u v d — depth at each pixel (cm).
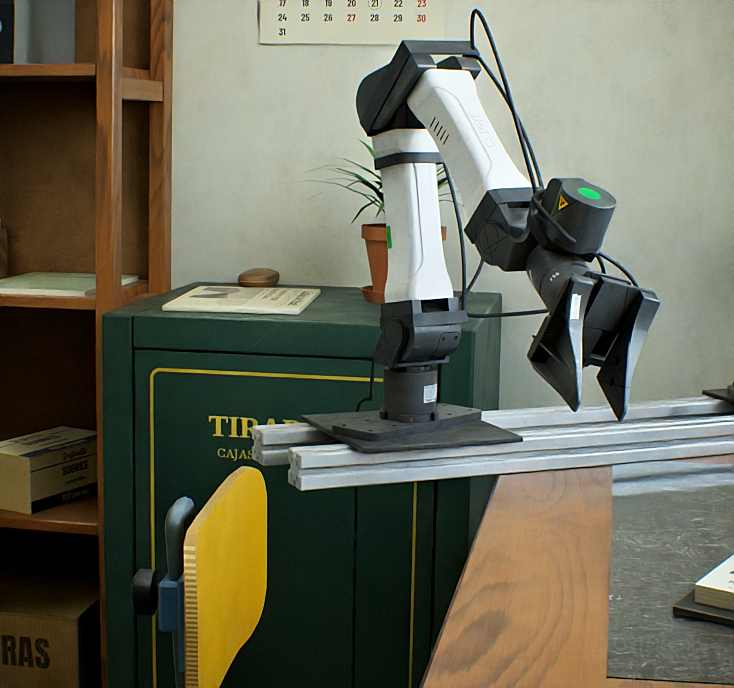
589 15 250.4
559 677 104.4
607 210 142.0
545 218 146.7
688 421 179.8
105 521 222.7
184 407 218.0
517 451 167.8
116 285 238.2
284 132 261.9
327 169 261.6
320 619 219.0
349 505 215.8
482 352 223.0
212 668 124.0
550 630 114.5
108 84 232.1
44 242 270.4
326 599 218.4
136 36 262.3
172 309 222.3
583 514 150.4
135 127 264.6
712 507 153.3
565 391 136.1
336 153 260.9
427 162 165.7
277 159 262.8
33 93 266.9
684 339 255.1
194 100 263.9
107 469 221.4
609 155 253.1
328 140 260.8
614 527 145.0
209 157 264.8
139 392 218.9
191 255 267.8
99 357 238.5
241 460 217.7
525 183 154.5
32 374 274.3
